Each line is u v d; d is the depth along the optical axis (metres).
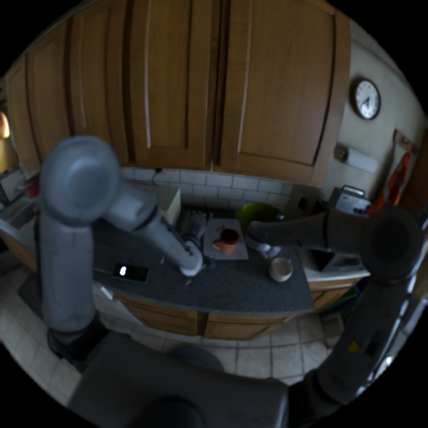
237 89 0.375
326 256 0.654
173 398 0.093
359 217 0.160
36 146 0.542
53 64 0.295
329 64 0.262
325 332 0.979
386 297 0.082
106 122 0.471
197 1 0.203
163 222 0.250
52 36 0.197
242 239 0.803
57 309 0.121
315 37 0.219
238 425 0.063
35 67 0.274
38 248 0.124
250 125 0.441
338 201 0.635
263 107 0.401
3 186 0.806
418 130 0.358
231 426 0.063
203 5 0.212
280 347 0.956
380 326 0.072
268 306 0.507
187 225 0.506
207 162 0.547
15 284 0.987
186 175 0.911
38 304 0.944
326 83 0.305
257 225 0.416
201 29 0.269
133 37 0.282
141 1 0.191
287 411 0.076
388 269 0.088
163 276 0.607
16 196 1.003
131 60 0.333
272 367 0.817
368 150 0.618
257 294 0.552
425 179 0.411
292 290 0.555
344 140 0.636
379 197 0.705
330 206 0.697
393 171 0.621
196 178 0.915
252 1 0.187
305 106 0.370
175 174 0.915
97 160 0.126
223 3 0.211
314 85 0.322
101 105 0.432
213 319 0.615
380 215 0.115
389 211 0.104
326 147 0.423
